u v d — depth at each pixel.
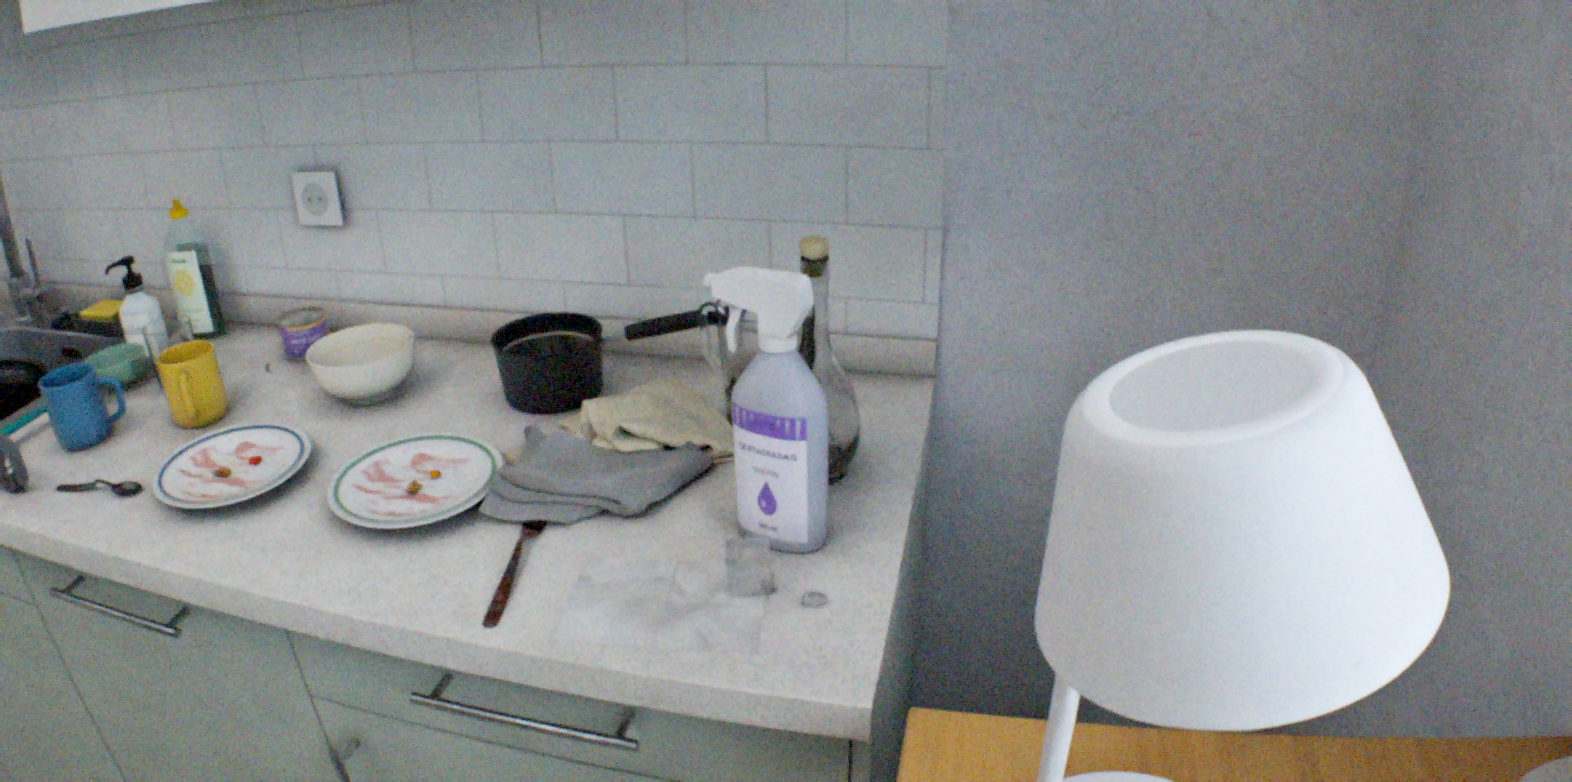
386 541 0.935
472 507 0.995
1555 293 0.699
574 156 1.257
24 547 0.944
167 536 0.929
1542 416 0.710
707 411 1.185
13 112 1.454
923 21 1.093
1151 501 0.356
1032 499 1.325
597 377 1.216
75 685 1.124
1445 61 0.922
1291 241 1.103
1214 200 1.106
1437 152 0.950
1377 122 1.021
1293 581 0.332
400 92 1.273
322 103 1.306
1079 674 0.393
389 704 0.930
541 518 0.957
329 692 0.949
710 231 1.259
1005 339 1.239
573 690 0.793
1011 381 1.261
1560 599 0.647
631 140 1.231
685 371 1.296
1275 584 0.333
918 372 1.267
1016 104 1.116
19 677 1.173
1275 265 1.119
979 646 1.448
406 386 1.267
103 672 1.079
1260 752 0.628
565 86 1.220
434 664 0.823
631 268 1.306
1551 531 0.676
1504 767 0.576
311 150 1.342
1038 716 1.483
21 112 1.449
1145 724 1.447
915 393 1.224
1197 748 0.639
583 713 0.861
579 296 1.341
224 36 1.296
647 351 1.343
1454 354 0.897
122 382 1.244
